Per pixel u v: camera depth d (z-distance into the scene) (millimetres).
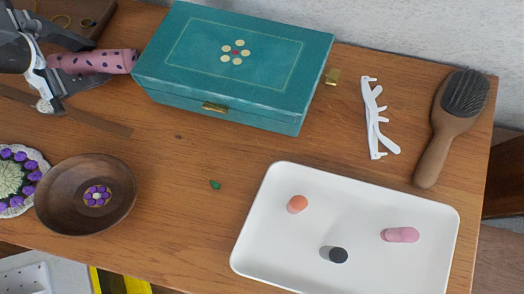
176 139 444
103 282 935
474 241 399
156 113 457
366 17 456
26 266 735
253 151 438
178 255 391
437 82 478
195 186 421
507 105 574
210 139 444
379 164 433
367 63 489
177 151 438
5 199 409
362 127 452
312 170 409
